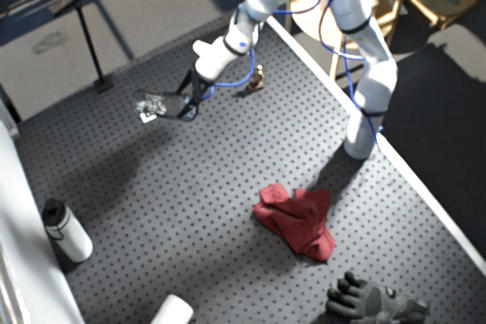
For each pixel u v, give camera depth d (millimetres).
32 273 896
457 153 2408
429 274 1232
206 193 1367
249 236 1299
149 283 1230
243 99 1539
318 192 1355
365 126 1293
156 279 1236
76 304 1197
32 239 1064
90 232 1304
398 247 1275
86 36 1383
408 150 2419
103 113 1517
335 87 1568
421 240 1284
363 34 1091
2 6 3075
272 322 1177
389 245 1279
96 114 1516
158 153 1437
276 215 1280
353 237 1293
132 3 3019
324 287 1222
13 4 3078
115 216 1330
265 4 1072
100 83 1565
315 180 1386
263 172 1401
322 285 1225
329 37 2471
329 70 2698
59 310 968
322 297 1209
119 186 1380
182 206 1346
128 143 1456
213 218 1327
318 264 1255
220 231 1307
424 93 2615
